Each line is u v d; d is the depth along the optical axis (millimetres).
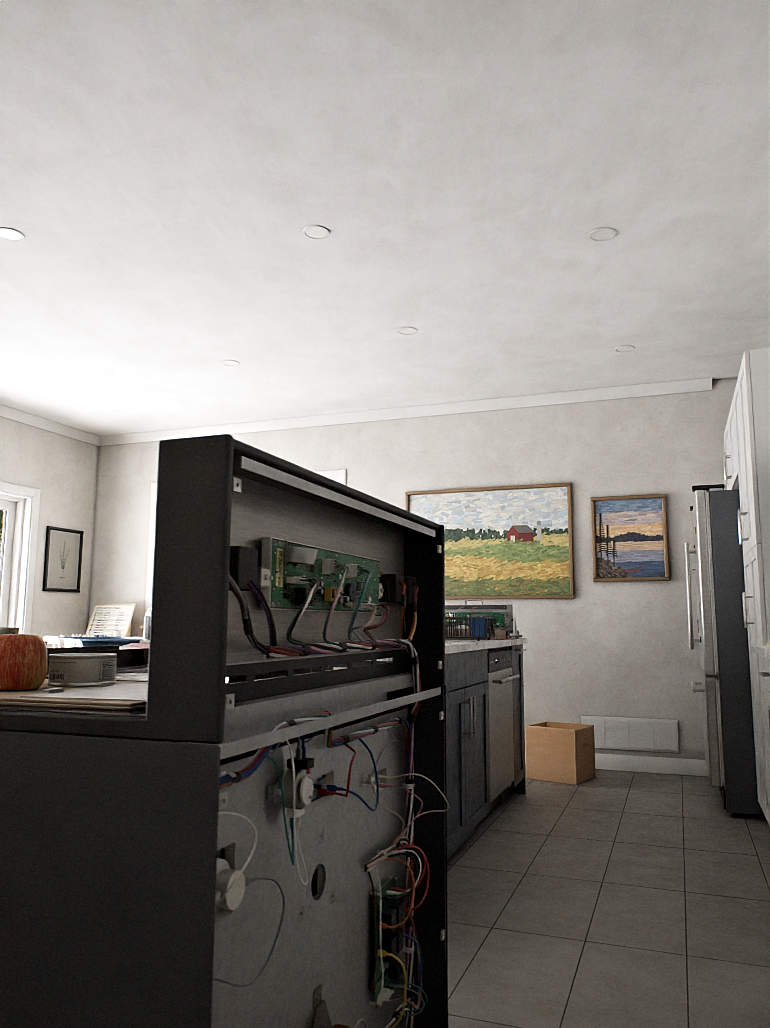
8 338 4780
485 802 3709
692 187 3095
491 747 3839
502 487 5927
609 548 5608
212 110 2642
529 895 2902
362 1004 1177
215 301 4215
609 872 3174
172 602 753
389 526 1398
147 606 6914
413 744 1381
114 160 2931
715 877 3117
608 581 5566
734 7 2191
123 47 2354
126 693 895
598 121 2691
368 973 1204
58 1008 736
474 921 2647
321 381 5606
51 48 2359
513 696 4409
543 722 5356
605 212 3286
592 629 5583
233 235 3495
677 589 5421
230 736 895
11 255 3695
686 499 5481
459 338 4748
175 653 744
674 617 5404
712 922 2647
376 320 4471
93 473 7284
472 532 5977
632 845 3563
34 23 2261
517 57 2388
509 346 4881
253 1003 887
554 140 2798
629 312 4340
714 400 5505
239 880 826
